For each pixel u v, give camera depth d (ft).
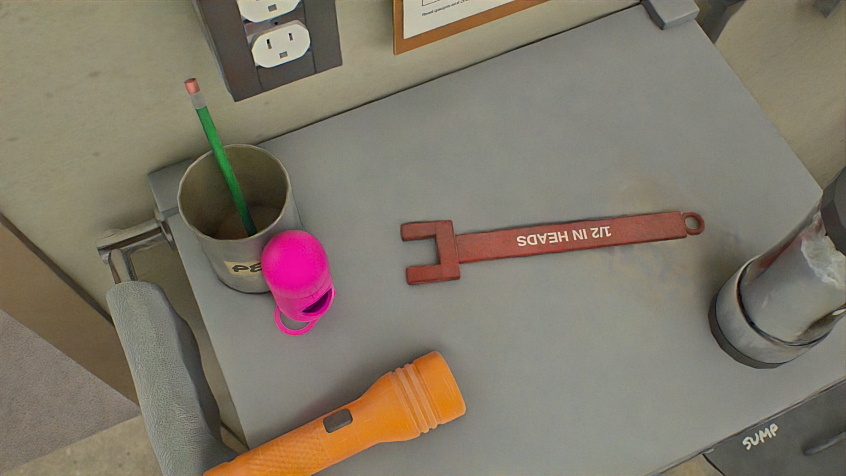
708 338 1.777
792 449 4.666
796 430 4.713
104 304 2.367
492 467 1.650
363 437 1.574
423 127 1.997
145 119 1.732
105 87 1.597
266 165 1.682
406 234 1.843
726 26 2.561
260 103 1.859
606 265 1.847
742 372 1.746
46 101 1.560
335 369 1.732
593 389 1.723
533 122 2.010
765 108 3.391
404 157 1.960
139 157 1.837
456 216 1.894
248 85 1.507
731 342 1.713
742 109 2.038
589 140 1.990
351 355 1.745
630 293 1.819
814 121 3.854
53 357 4.810
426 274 1.802
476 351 1.755
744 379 1.739
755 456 4.645
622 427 1.690
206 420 1.903
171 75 1.649
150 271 2.316
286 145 1.968
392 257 1.846
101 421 4.655
